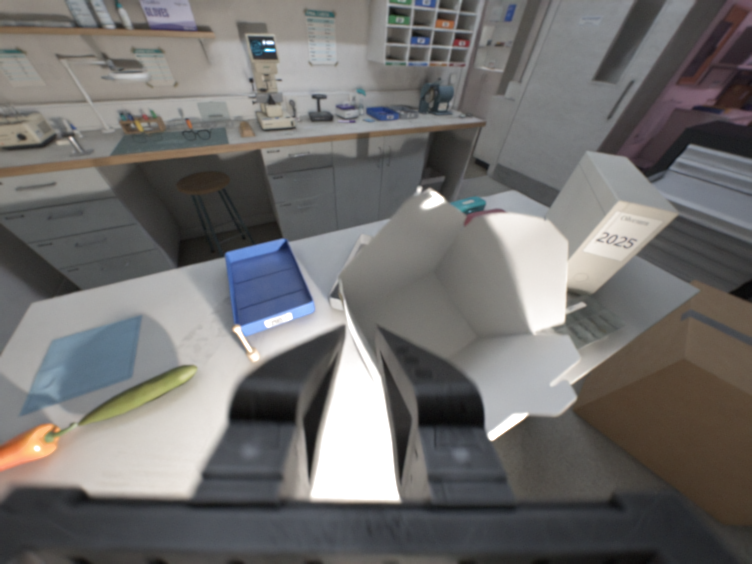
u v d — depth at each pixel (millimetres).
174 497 52
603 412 1140
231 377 444
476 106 5746
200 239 2158
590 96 2237
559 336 178
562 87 2393
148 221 1541
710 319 954
